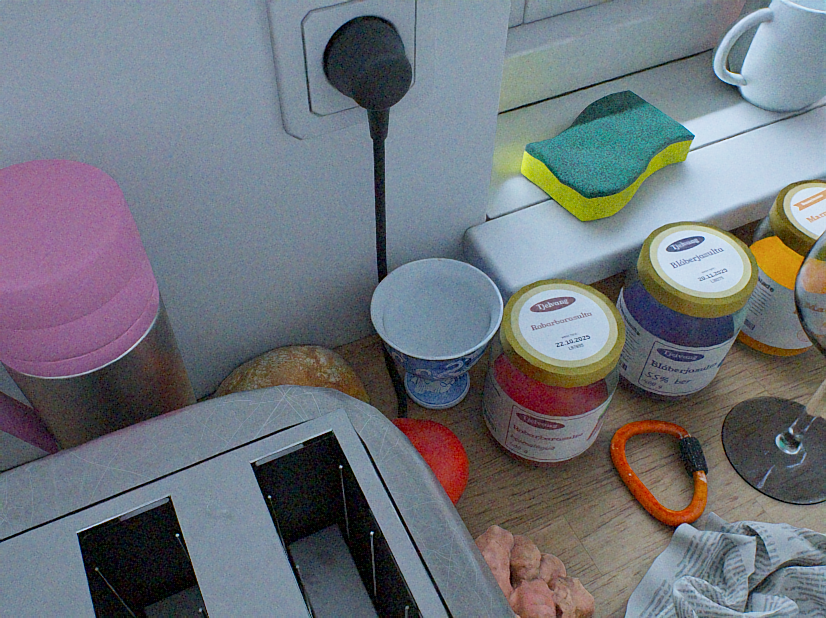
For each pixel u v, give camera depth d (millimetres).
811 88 576
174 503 278
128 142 373
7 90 330
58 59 330
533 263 509
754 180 561
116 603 294
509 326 439
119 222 305
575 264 509
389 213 488
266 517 275
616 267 527
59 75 335
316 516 343
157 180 395
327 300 522
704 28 641
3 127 340
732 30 554
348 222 478
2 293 285
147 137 375
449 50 418
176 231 424
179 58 354
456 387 526
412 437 445
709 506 485
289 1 349
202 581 260
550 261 510
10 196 312
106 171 378
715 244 480
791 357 557
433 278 506
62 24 321
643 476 497
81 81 341
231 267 461
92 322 310
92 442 295
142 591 322
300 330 532
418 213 500
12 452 491
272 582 260
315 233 472
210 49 357
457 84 438
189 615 323
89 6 320
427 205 499
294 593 258
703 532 451
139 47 342
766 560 443
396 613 305
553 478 496
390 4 372
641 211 540
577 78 617
